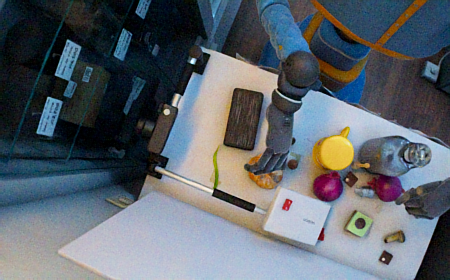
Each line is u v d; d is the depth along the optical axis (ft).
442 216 3.496
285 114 2.590
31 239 1.587
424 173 3.274
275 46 2.659
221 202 3.333
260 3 2.917
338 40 4.068
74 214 2.237
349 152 2.985
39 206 2.077
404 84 6.815
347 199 3.292
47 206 2.146
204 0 4.311
